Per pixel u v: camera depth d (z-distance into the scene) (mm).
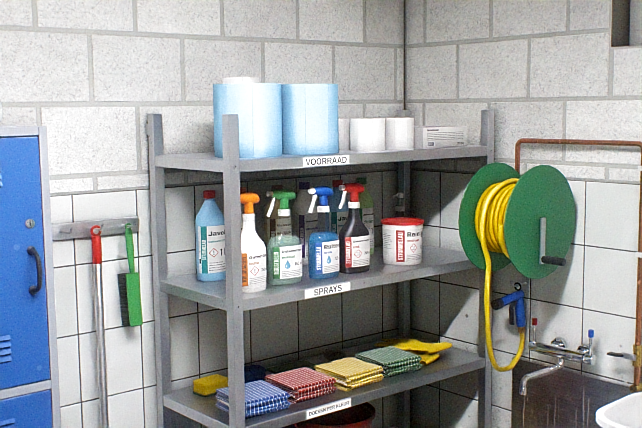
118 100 2595
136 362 2701
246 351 2962
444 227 3237
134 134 2638
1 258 1967
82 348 2584
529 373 2720
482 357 3081
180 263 2770
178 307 2779
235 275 2372
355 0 3141
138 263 2679
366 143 2704
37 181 2004
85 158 2545
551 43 2827
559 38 2803
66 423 2572
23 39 2402
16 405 2017
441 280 3268
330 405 2632
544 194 2662
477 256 2753
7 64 2380
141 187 2669
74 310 2558
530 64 2898
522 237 2612
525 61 2909
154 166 2628
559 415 2916
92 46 2530
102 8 2540
